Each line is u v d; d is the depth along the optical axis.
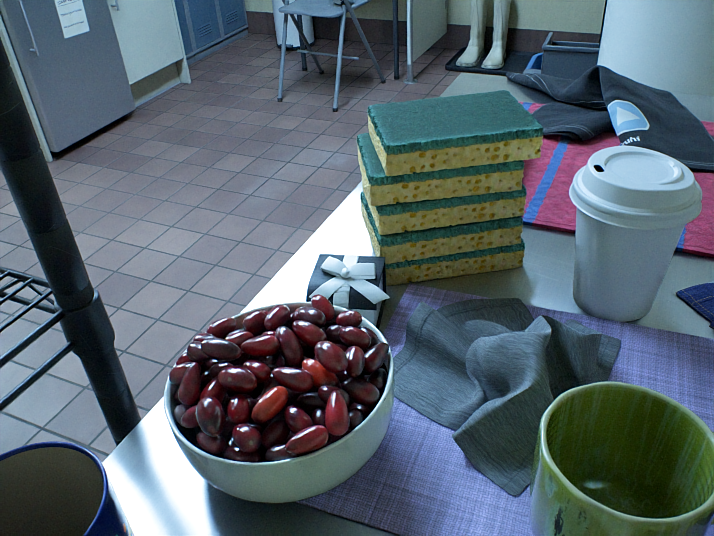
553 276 0.592
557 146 0.796
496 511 0.398
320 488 0.380
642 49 1.517
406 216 0.554
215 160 2.908
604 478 0.392
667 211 0.463
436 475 0.422
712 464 0.322
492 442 0.427
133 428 0.523
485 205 0.560
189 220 2.490
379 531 0.395
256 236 2.369
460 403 0.467
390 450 0.440
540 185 0.720
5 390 1.795
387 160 0.520
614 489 0.390
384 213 0.548
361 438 0.377
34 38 2.747
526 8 3.684
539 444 0.331
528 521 0.392
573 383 0.466
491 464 0.423
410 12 3.352
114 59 3.166
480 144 0.524
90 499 0.360
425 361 0.505
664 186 0.463
